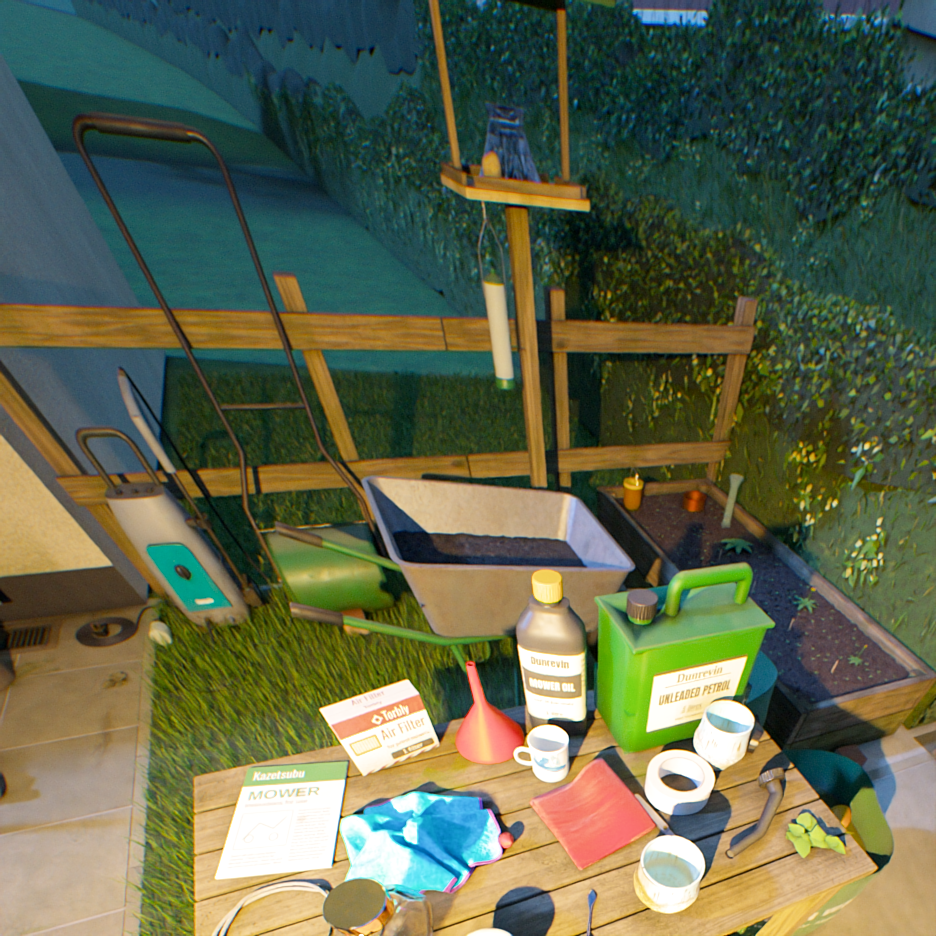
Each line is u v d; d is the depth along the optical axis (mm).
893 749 1975
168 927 1296
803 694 1694
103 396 2330
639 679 626
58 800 1476
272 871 582
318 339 1628
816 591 2095
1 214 2014
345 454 1905
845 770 1244
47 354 1968
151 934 1278
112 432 1511
